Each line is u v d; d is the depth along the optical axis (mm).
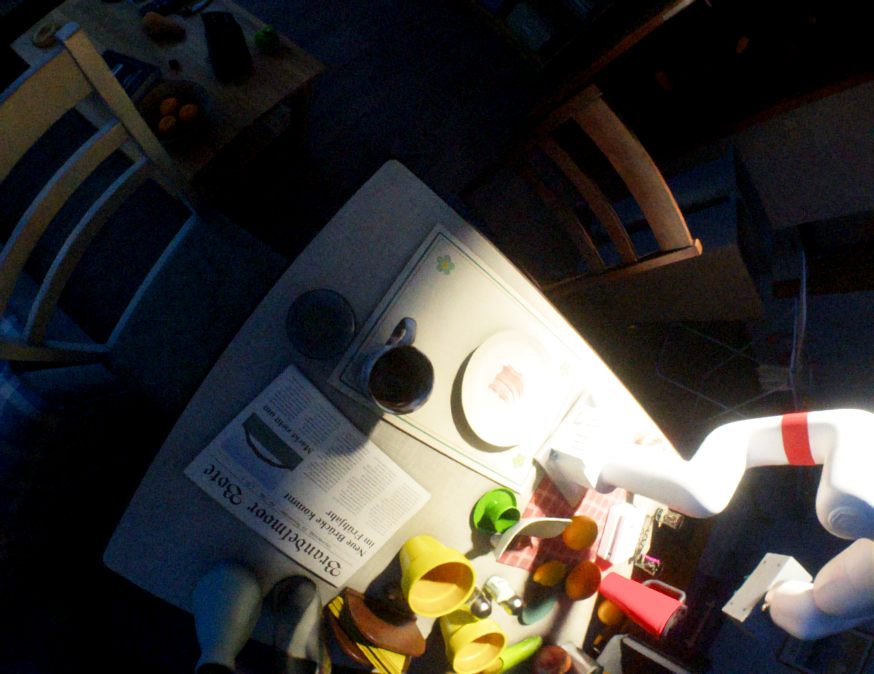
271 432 375
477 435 495
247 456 361
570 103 490
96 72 206
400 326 407
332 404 408
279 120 921
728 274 850
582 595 536
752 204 993
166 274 547
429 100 1319
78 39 161
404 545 438
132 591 472
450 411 478
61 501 459
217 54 534
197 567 323
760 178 1416
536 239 1517
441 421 471
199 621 230
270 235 1049
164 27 511
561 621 579
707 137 1471
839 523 155
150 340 529
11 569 294
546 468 533
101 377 568
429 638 450
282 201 1067
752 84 1512
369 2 1212
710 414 2336
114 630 429
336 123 1149
